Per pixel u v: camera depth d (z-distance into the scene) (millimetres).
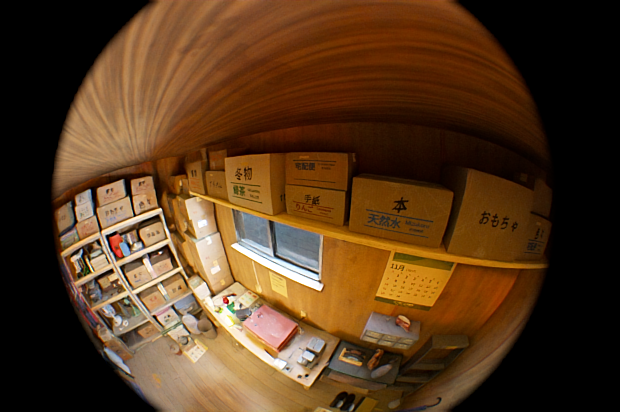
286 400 706
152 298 1118
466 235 257
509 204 148
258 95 299
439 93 173
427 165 489
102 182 712
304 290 1080
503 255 164
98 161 267
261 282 1400
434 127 420
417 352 586
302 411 555
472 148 345
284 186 632
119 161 550
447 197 290
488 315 285
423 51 85
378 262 713
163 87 138
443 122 328
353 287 835
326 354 886
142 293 1054
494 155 274
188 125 425
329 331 1093
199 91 209
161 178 1538
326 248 865
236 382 845
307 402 685
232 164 676
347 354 768
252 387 827
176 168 1719
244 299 1459
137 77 71
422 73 135
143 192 1254
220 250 1557
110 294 553
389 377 540
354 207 447
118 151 341
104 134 132
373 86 235
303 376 678
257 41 111
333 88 272
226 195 807
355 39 106
